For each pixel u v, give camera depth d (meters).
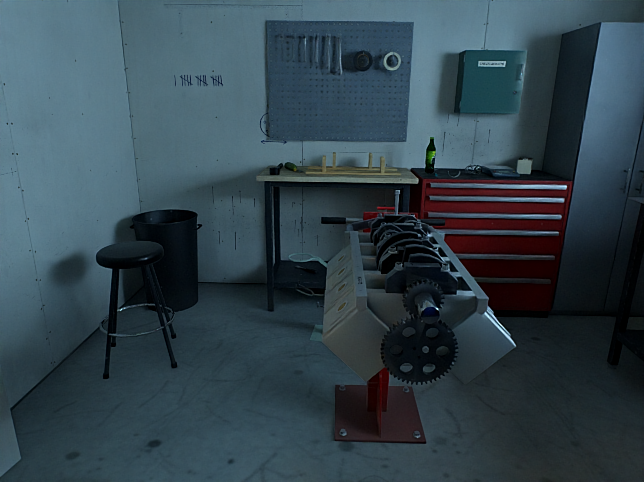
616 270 2.881
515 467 1.737
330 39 2.928
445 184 2.694
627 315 2.315
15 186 2.019
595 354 2.542
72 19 2.424
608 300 2.941
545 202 2.736
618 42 2.501
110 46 2.832
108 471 1.692
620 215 2.779
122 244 2.350
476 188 2.722
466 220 2.780
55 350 2.332
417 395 2.161
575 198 2.755
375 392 1.989
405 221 1.446
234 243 3.370
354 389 2.180
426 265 1.029
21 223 2.062
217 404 2.076
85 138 2.571
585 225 2.802
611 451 1.824
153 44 2.985
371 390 1.986
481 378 2.303
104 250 2.253
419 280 1.032
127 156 3.089
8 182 1.975
